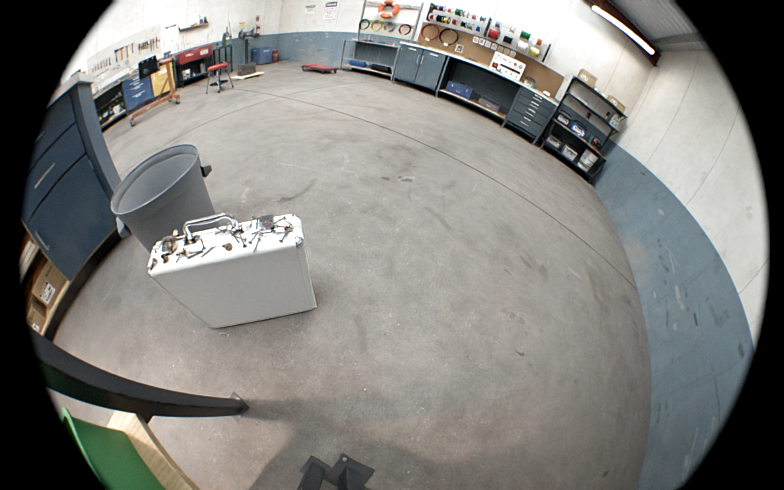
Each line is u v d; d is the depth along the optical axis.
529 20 1.948
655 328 0.905
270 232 0.413
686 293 0.661
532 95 2.533
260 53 3.760
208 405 0.286
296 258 0.452
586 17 1.253
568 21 1.541
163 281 0.309
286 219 0.447
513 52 2.544
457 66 3.279
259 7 2.778
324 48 4.025
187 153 0.495
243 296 0.479
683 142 0.759
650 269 1.219
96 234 0.366
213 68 1.790
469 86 3.464
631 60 1.242
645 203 1.507
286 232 0.419
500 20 2.219
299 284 0.538
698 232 0.617
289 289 0.538
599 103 2.260
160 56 1.615
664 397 0.466
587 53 1.776
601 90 2.075
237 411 0.414
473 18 2.341
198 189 0.480
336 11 3.151
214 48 2.779
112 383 0.075
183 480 0.076
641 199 1.597
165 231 0.399
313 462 0.394
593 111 2.285
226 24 2.487
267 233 0.410
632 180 1.842
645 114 1.491
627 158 2.018
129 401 0.090
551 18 1.689
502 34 2.414
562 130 3.049
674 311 0.747
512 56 2.610
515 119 2.956
